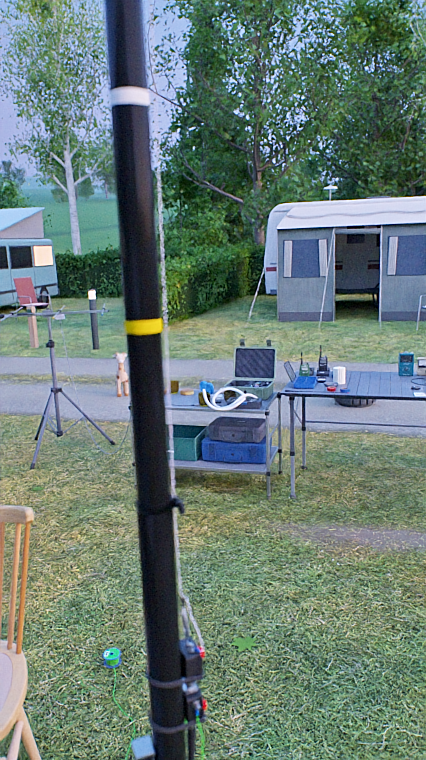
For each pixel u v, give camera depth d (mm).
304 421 4316
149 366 995
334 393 3652
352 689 2217
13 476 4435
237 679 2269
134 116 912
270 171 19869
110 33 891
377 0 25374
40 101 22132
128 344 998
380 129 27470
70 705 2190
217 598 2821
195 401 4035
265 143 17902
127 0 877
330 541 3316
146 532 1059
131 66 897
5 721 1532
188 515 3705
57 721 2115
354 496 3892
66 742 2026
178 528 3539
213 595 2847
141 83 909
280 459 4272
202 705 1174
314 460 4554
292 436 3798
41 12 20676
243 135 18077
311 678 2281
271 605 2751
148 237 956
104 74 22262
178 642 1127
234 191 21498
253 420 4091
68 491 4145
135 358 994
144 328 980
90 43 21214
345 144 26968
